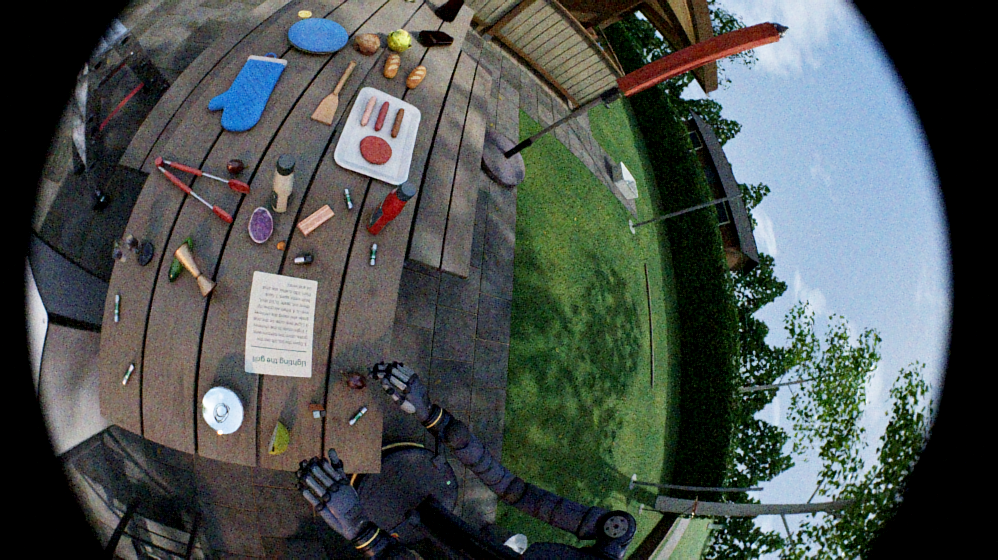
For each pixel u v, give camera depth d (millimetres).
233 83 403
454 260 1209
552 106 3196
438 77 918
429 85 880
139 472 351
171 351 315
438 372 1559
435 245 1157
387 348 655
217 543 512
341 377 568
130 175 493
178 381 314
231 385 400
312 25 555
